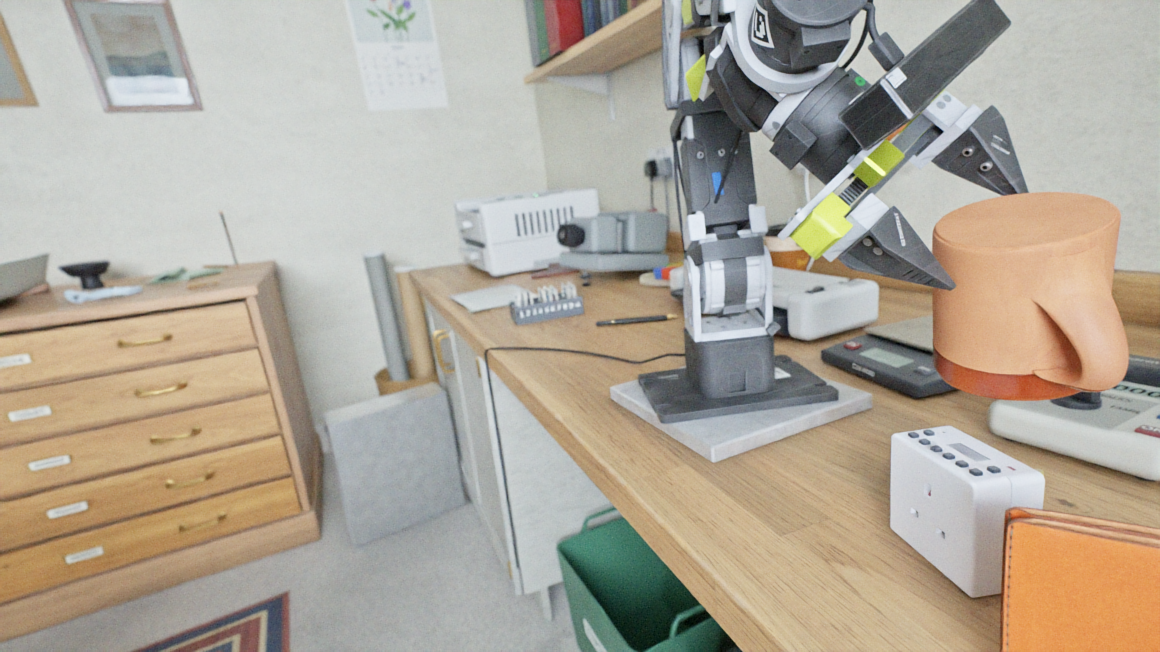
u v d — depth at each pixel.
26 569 1.655
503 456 1.323
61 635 1.673
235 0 2.134
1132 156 0.756
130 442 1.671
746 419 0.584
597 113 2.043
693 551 0.428
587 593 1.185
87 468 1.650
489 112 2.506
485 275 1.704
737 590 0.387
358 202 2.394
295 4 2.195
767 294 0.597
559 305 1.118
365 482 1.825
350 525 1.829
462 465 1.942
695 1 0.448
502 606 1.528
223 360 1.705
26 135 2.022
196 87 2.135
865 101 0.326
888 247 0.360
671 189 1.697
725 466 0.534
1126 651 0.274
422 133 2.428
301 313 2.404
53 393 1.590
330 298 2.430
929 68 0.332
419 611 1.551
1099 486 0.461
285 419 1.813
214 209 2.230
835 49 0.336
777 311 0.876
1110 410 0.496
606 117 1.986
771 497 0.481
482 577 1.644
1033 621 0.288
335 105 2.299
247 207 2.265
